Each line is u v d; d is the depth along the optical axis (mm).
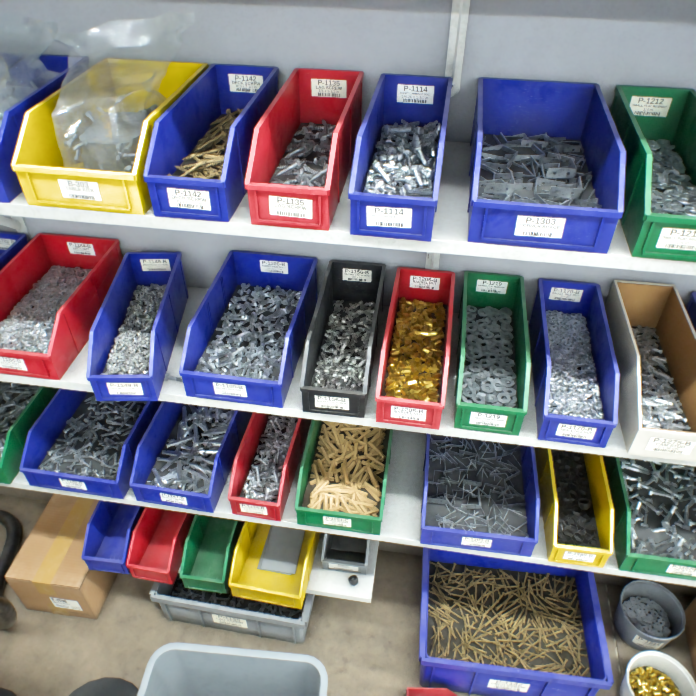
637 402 925
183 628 1631
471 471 1313
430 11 873
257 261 1188
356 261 1167
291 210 772
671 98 882
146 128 789
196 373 997
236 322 1129
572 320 1120
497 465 1325
